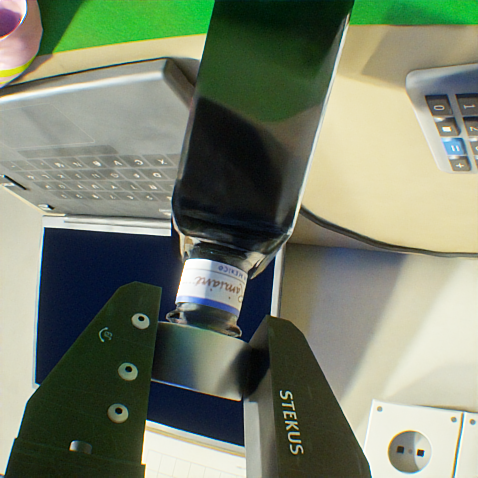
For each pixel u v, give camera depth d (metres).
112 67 0.311
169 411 0.510
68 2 0.258
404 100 0.286
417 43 0.239
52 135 0.395
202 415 0.492
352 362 0.509
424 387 0.475
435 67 0.252
